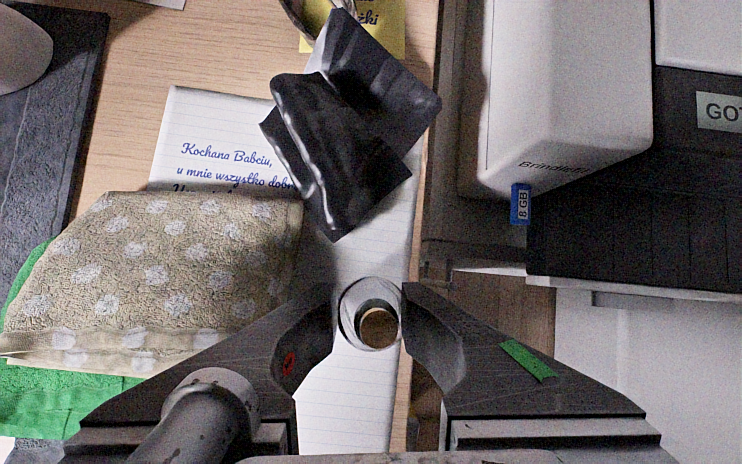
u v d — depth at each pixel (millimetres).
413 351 111
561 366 69
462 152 324
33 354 137
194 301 151
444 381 92
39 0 212
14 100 199
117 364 140
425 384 913
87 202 198
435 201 339
